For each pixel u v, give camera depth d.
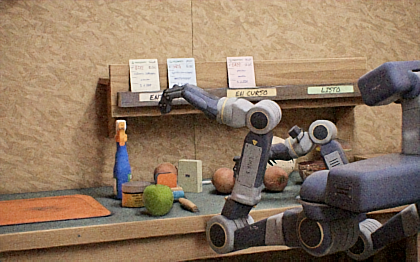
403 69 1.668
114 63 2.475
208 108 1.782
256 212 2.076
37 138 2.416
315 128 2.097
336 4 2.713
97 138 2.478
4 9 2.351
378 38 2.779
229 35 2.594
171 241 2.036
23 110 2.395
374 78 1.673
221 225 1.844
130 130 2.511
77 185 2.470
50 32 2.401
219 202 2.193
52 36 2.404
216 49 2.583
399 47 2.811
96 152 2.481
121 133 2.236
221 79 2.441
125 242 1.996
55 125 2.431
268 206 2.123
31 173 2.420
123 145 2.240
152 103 2.331
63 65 2.423
